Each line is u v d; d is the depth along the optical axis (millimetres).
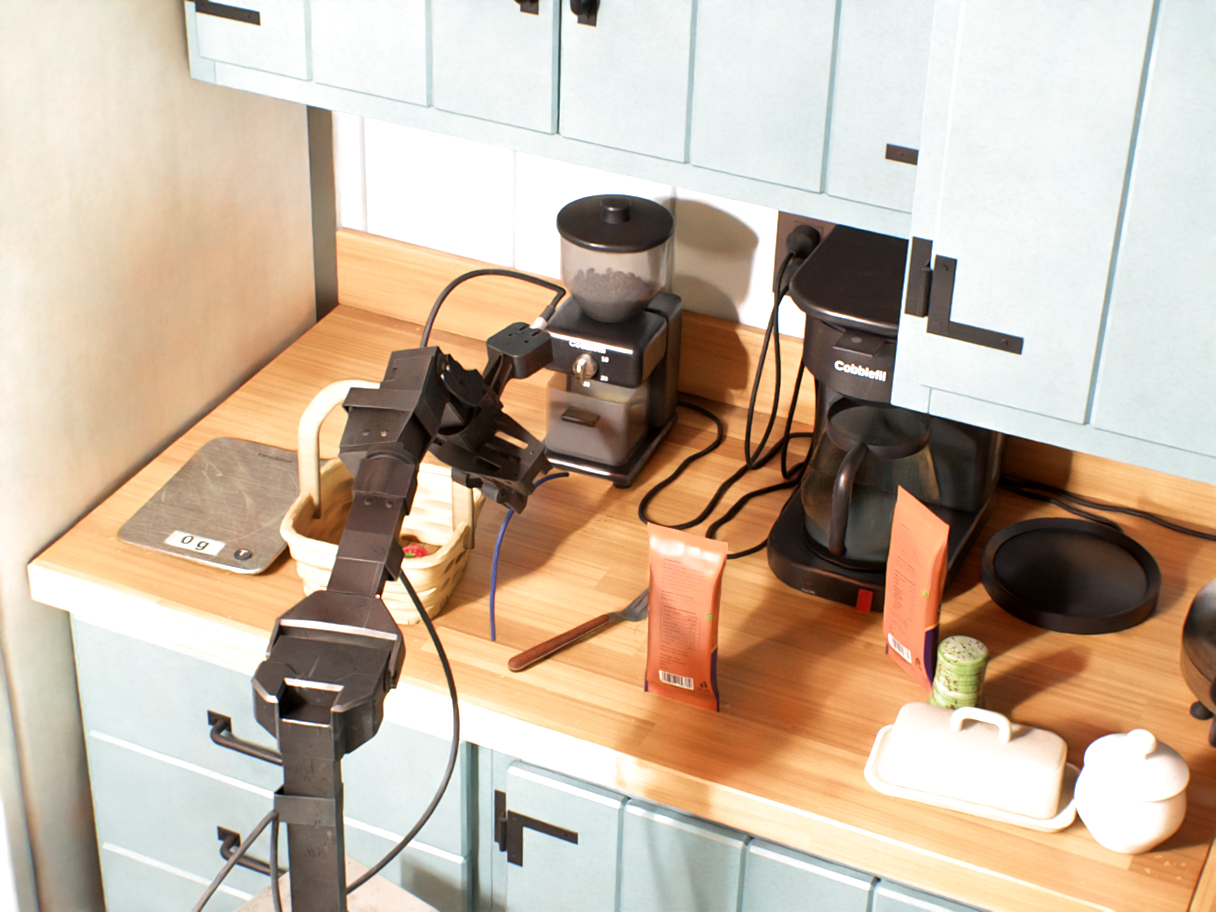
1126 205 1654
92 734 2448
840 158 2057
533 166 2604
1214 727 2094
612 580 2327
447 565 2235
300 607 1774
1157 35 1580
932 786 2046
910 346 1808
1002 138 1665
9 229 2171
